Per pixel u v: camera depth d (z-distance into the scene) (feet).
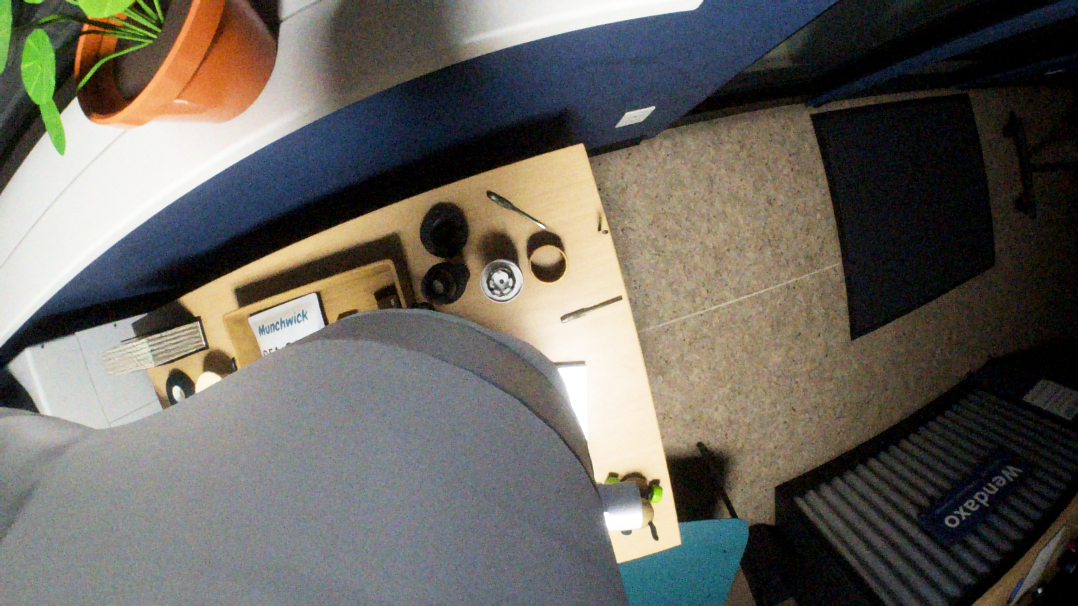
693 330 4.349
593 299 1.841
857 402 4.510
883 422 4.571
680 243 4.199
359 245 1.807
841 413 4.533
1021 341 4.387
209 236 1.994
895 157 3.941
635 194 4.122
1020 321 4.323
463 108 1.667
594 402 1.920
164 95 0.423
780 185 4.078
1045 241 4.060
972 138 3.823
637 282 4.268
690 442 4.571
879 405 4.525
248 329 1.784
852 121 3.894
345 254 1.813
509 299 1.637
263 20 0.589
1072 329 4.354
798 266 4.224
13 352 1.726
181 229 1.630
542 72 1.505
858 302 4.259
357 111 1.304
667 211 4.146
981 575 1.881
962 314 4.306
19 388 1.252
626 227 4.177
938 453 3.632
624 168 4.080
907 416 4.566
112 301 2.203
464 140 2.194
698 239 4.190
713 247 4.201
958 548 2.316
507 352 0.235
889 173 3.983
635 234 4.188
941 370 4.452
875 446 4.409
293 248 1.809
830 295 4.276
